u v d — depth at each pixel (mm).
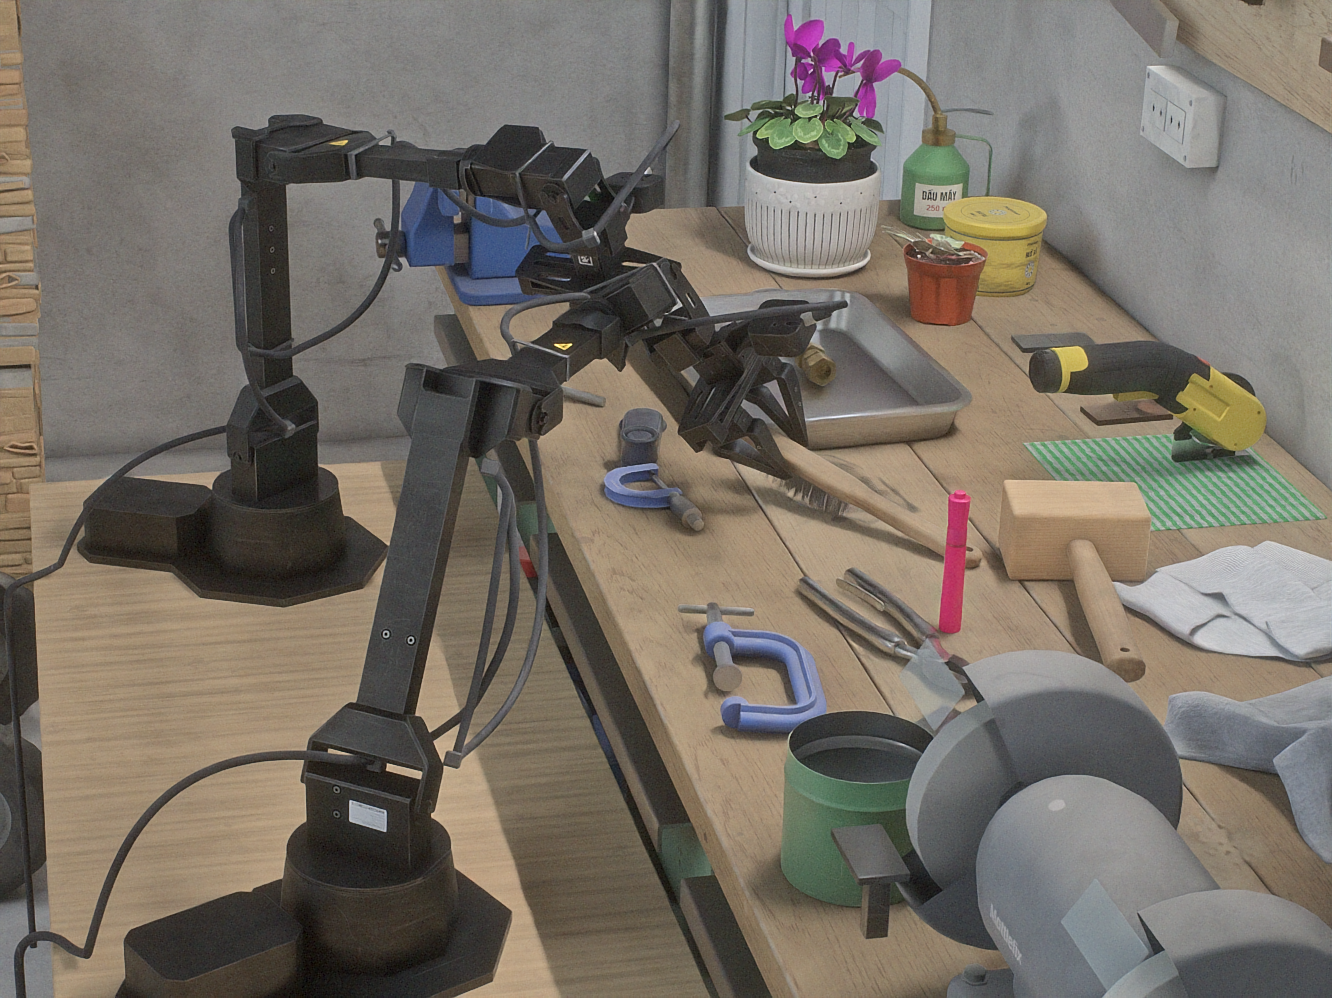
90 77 4375
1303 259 2475
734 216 3161
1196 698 1979
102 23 4345
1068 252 3049
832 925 1747
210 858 2136
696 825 1914
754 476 2437
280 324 2561
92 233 4477
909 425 2510
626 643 2122
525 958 2016
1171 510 2387
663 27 4555
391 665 1977
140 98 4406
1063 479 2446
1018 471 2464
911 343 2657
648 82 4587
